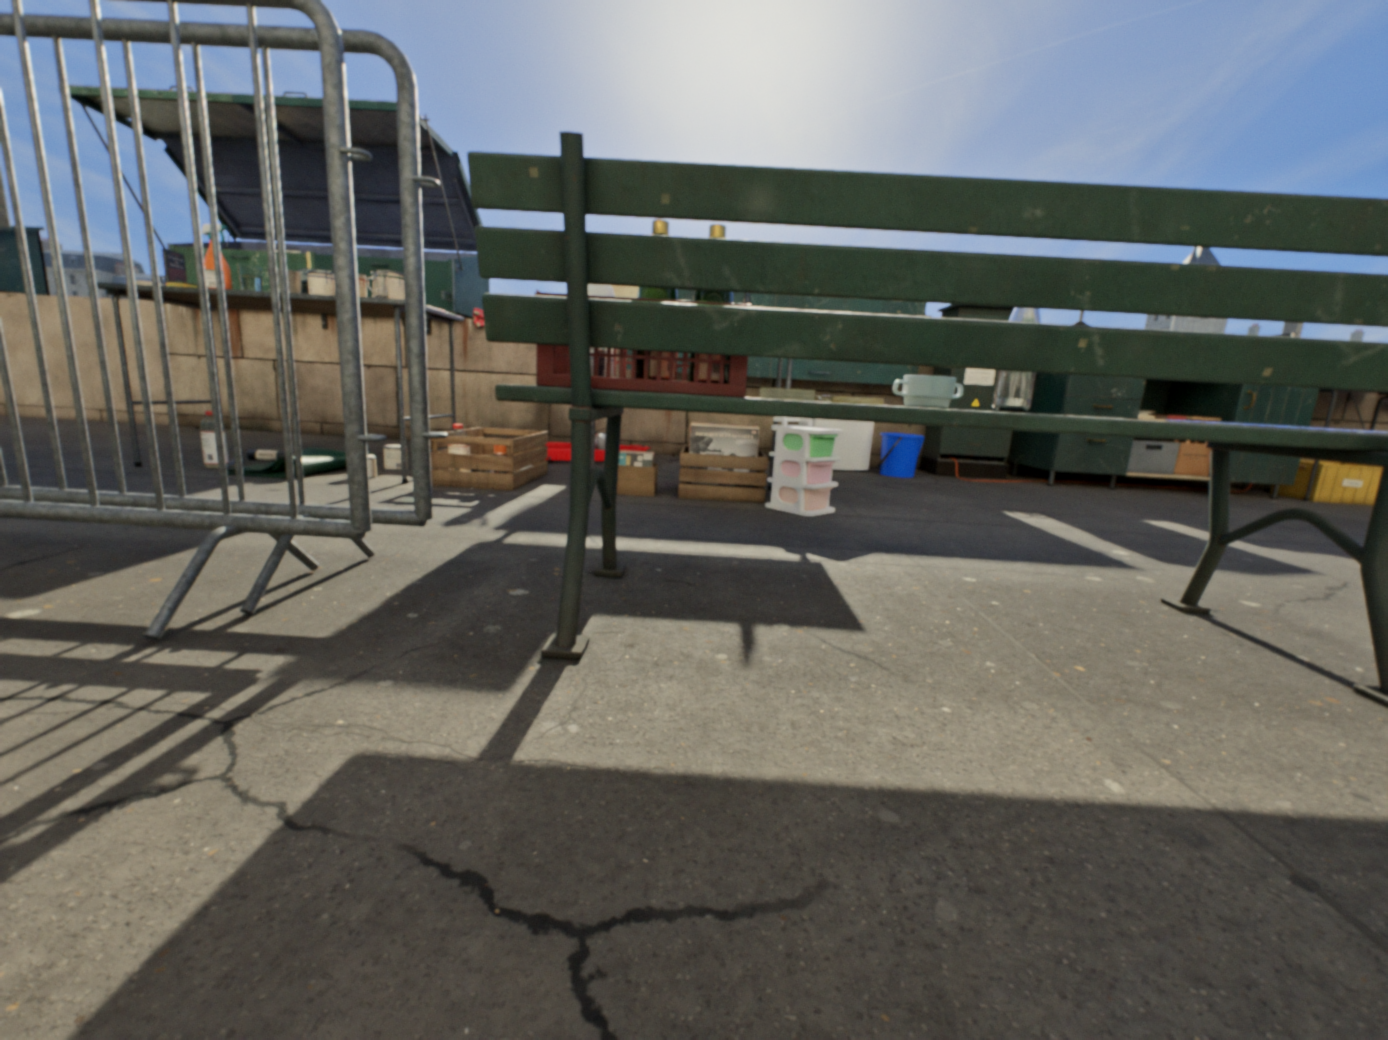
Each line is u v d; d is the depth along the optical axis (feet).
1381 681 3.460
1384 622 3.474
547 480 9.672
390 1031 1.415
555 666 3.297
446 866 1.903
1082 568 6.050
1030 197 3.035
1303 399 12.073
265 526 3.797
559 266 3.268
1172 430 3.596
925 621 4.309
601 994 1.529
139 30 3.619
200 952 1.579
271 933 1.644
